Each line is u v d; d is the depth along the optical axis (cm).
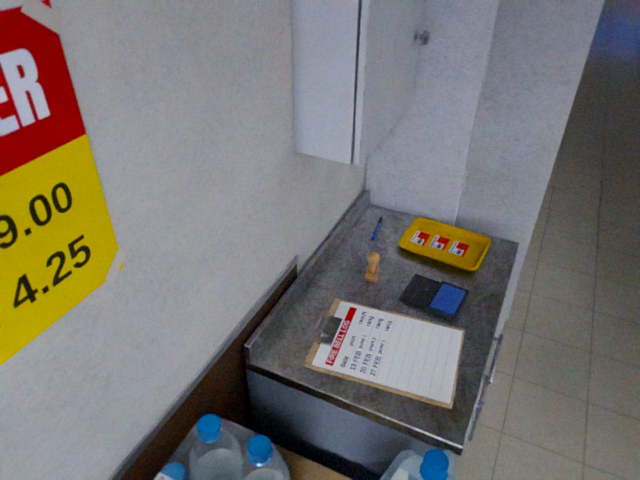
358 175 155.4
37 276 57.8
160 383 86.7
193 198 81.4
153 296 78.6
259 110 92.7
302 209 122.8
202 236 86.6
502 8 166.6
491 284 133.9
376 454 109.7
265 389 114.9
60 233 59.1
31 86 51.1
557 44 165.4
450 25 127.4
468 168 201.2
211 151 82.5
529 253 296.0
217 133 82.7
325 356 112.8
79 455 72.6
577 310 258.5
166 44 67.0
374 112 104.8
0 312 54.6
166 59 67.7
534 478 187.2
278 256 117.2
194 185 80.7
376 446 108.1
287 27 94.0
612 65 579.9
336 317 121.8
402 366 110.9
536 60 170.5
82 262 63.3
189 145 76.9
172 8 66.3
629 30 706.1
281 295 123.9
